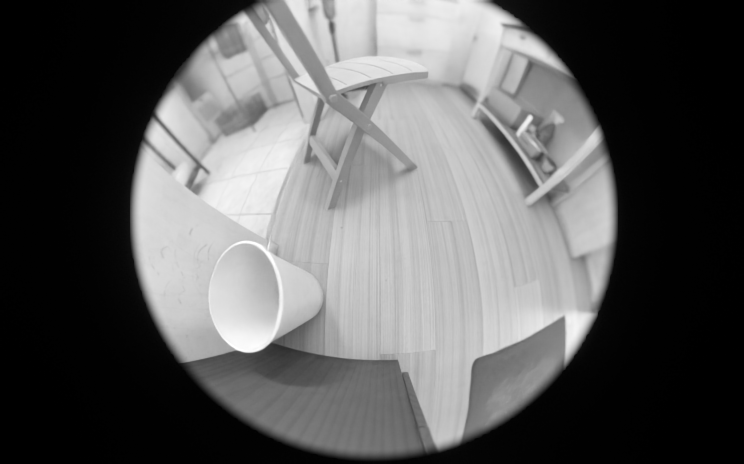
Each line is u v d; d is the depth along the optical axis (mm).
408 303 454
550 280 411
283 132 965
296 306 267
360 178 697
